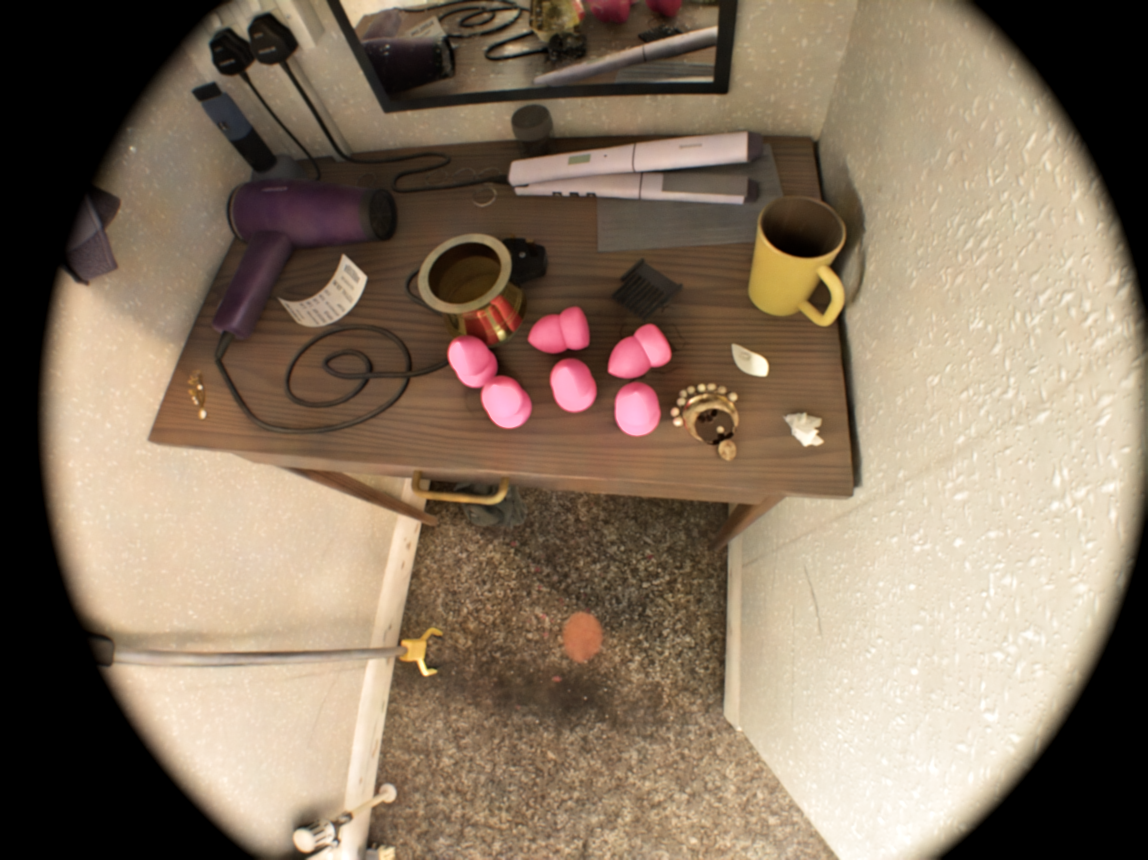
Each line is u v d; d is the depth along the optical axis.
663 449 0.432
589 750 0.972
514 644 1.070
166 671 0.527
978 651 0.230
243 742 0.647
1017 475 0.215
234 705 0.638
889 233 0.372
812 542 0.541
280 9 0.424
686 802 0.914
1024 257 0.212
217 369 0.528
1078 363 0.177
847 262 0.469
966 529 0.255
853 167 0.450
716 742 0.951
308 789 0.786
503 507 1.153
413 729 1.021
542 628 1.076
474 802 0.953
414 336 0.509
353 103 0.575
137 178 0.464
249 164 0.575
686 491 0.498
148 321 0.509
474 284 0.504
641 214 0.533
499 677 1.047
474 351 0.433
